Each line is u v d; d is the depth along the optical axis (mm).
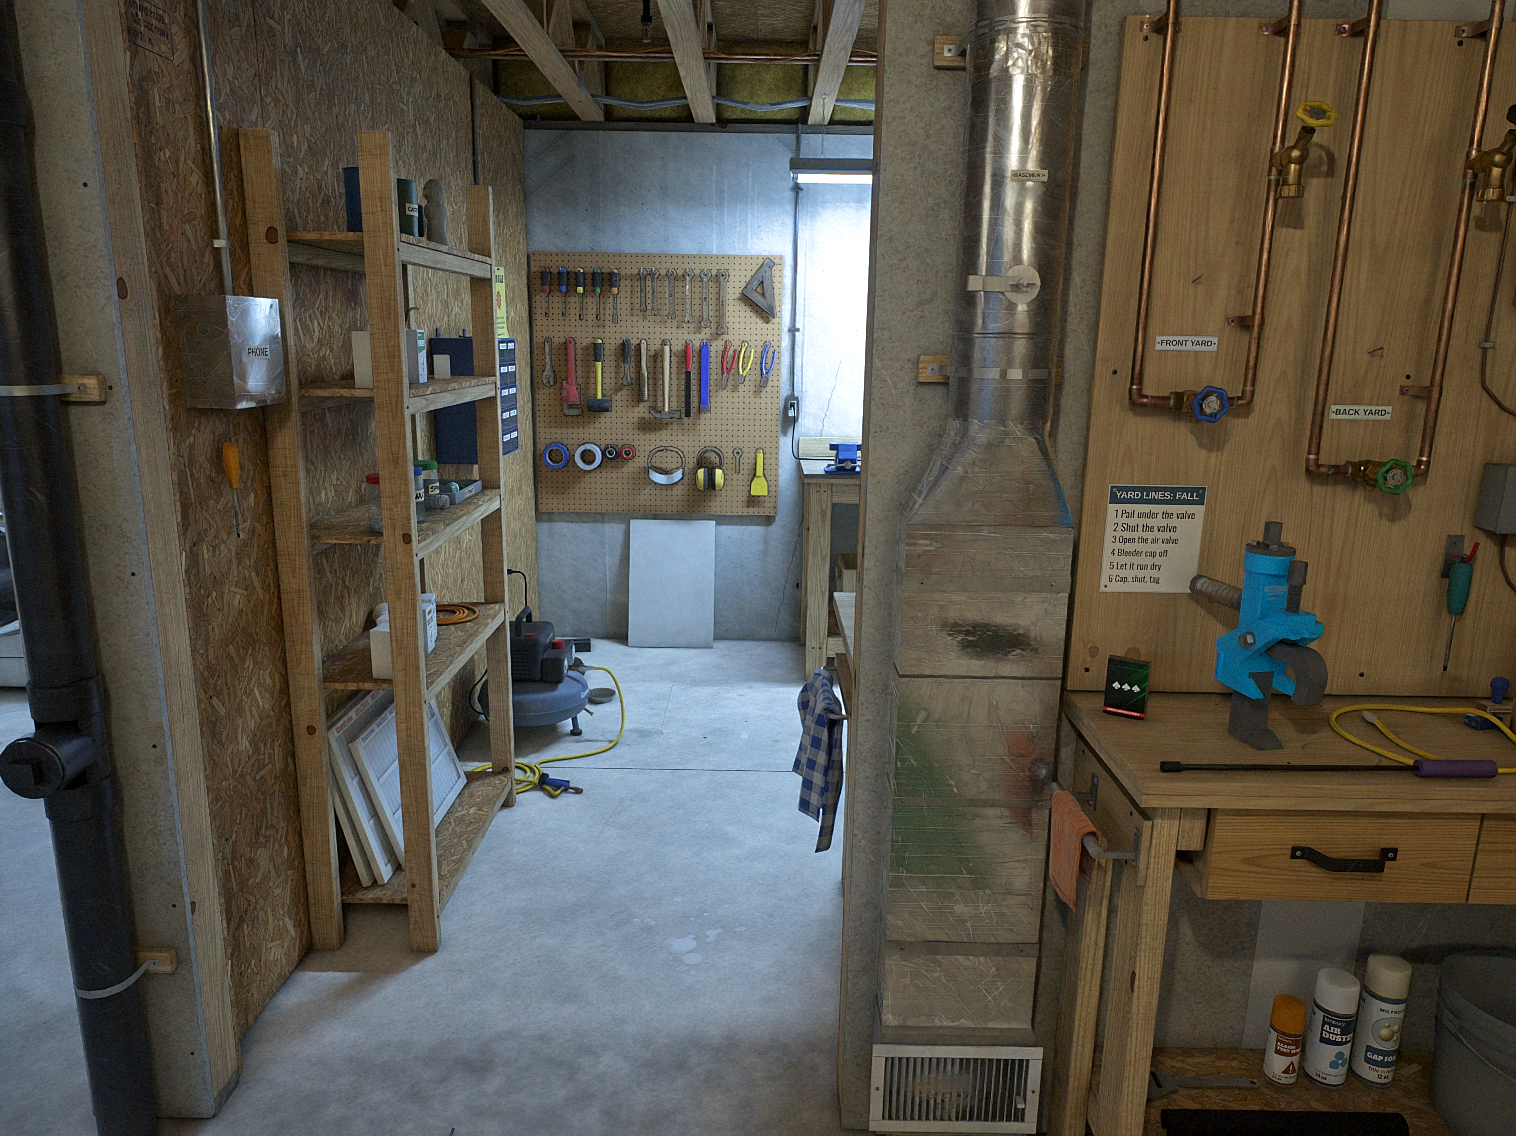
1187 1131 1612
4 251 1443
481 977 2320
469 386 2598
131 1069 1754
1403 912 1774
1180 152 1483
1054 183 1361
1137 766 1384
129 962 1732
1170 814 1399
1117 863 1756
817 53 3710
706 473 4635
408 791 2317
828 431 4680
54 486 1534
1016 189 1355
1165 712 1587
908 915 1683
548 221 4481
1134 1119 1508
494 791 2986
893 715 1649
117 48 1556
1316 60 1454
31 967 2330
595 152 4416
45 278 1548
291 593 2215
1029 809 1640
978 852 1656
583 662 4538
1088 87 1481
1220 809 1376
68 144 1505
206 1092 1868
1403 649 1649
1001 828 1647
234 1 1991
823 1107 1947
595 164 4427
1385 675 1659
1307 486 1591
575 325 4556
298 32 2266
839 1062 1935
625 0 3903
